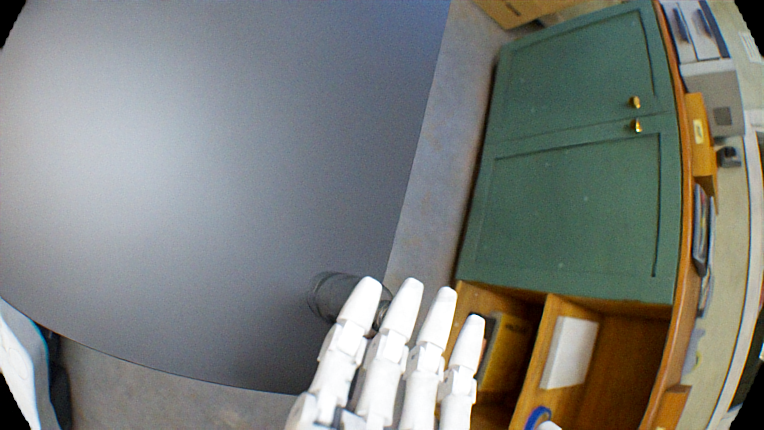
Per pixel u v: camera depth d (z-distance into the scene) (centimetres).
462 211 138.2
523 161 115.0
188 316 22.6
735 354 60.1
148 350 20.7
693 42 66.0
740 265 72.1
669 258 64.4
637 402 87.9
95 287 19.0
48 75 16.2
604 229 83.2
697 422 62.7
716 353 70.0
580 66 104.5
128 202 20.7
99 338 18.7
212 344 23.4
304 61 28.0
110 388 69.7
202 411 84.0
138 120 21.0
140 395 74.6
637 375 92.8
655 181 73.6
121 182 20.4
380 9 32.2
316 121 28.5
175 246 22.5
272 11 26.4
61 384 53.2
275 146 26.6
